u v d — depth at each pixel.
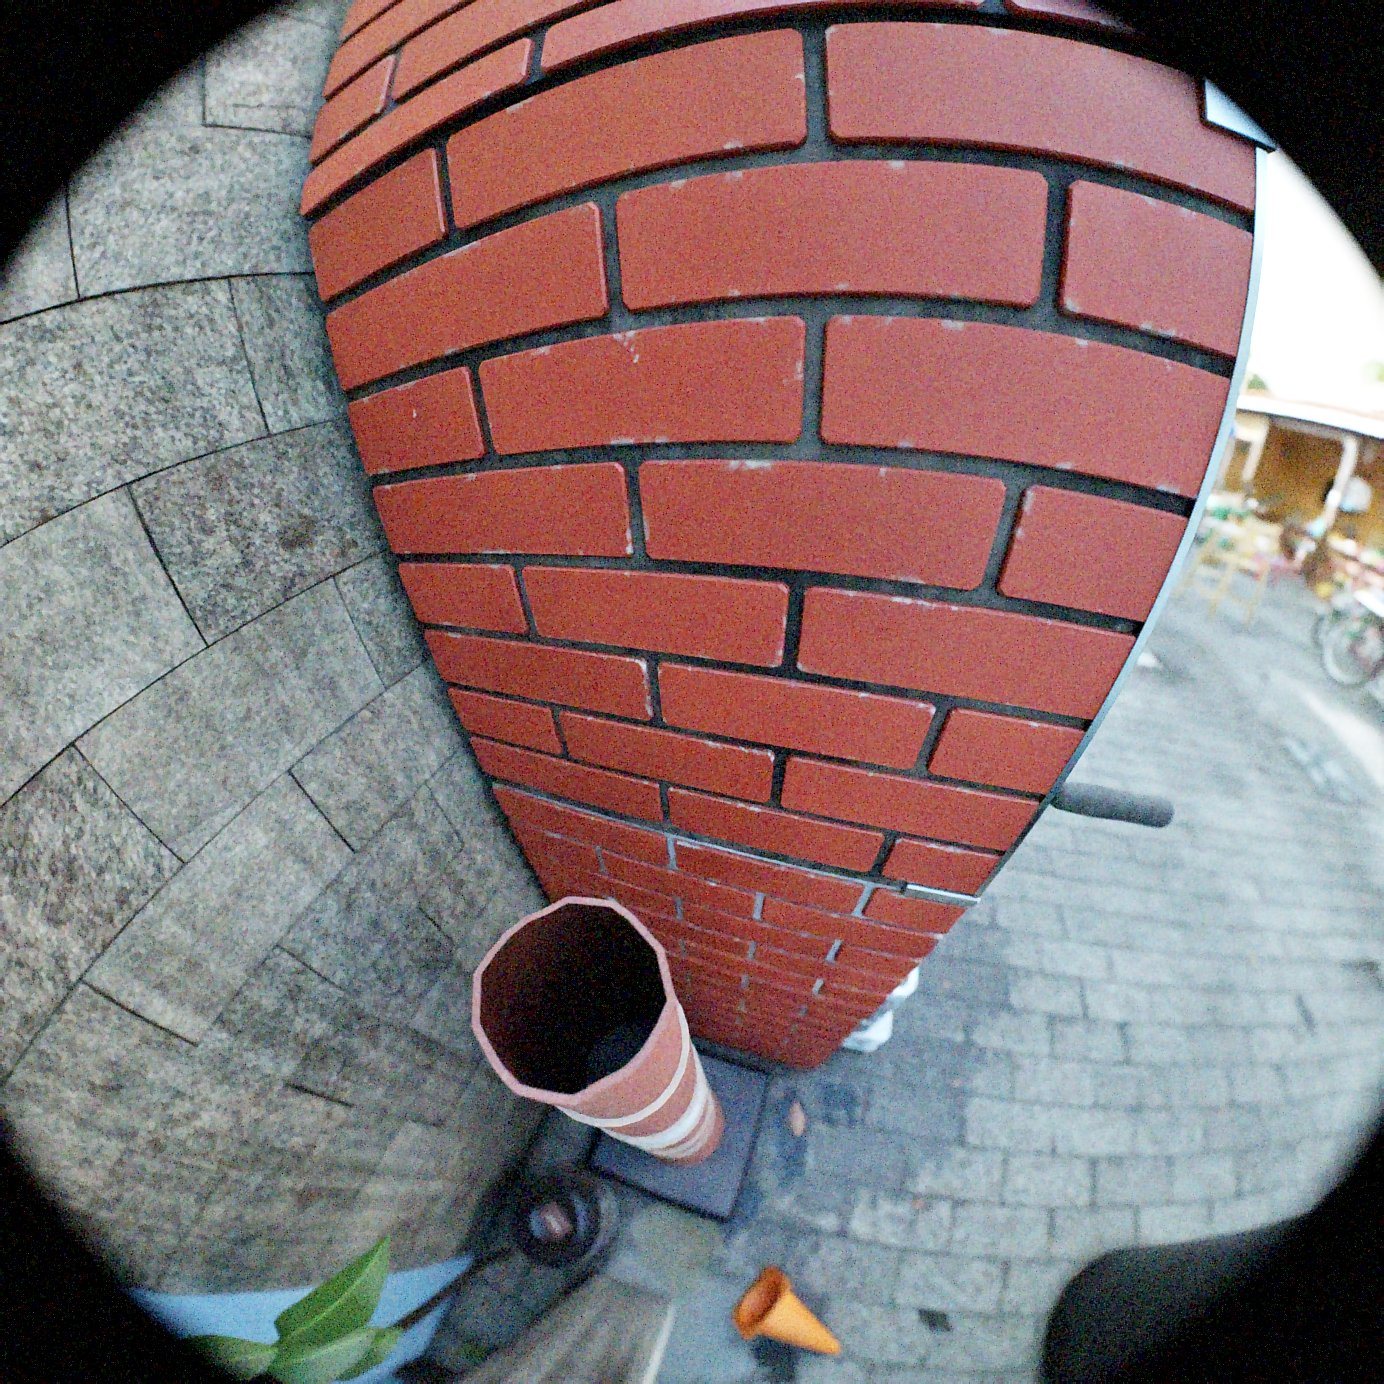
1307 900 0.884
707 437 0.212
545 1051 0.258
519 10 0.091
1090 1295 0.334
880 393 0.174
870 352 0.165
